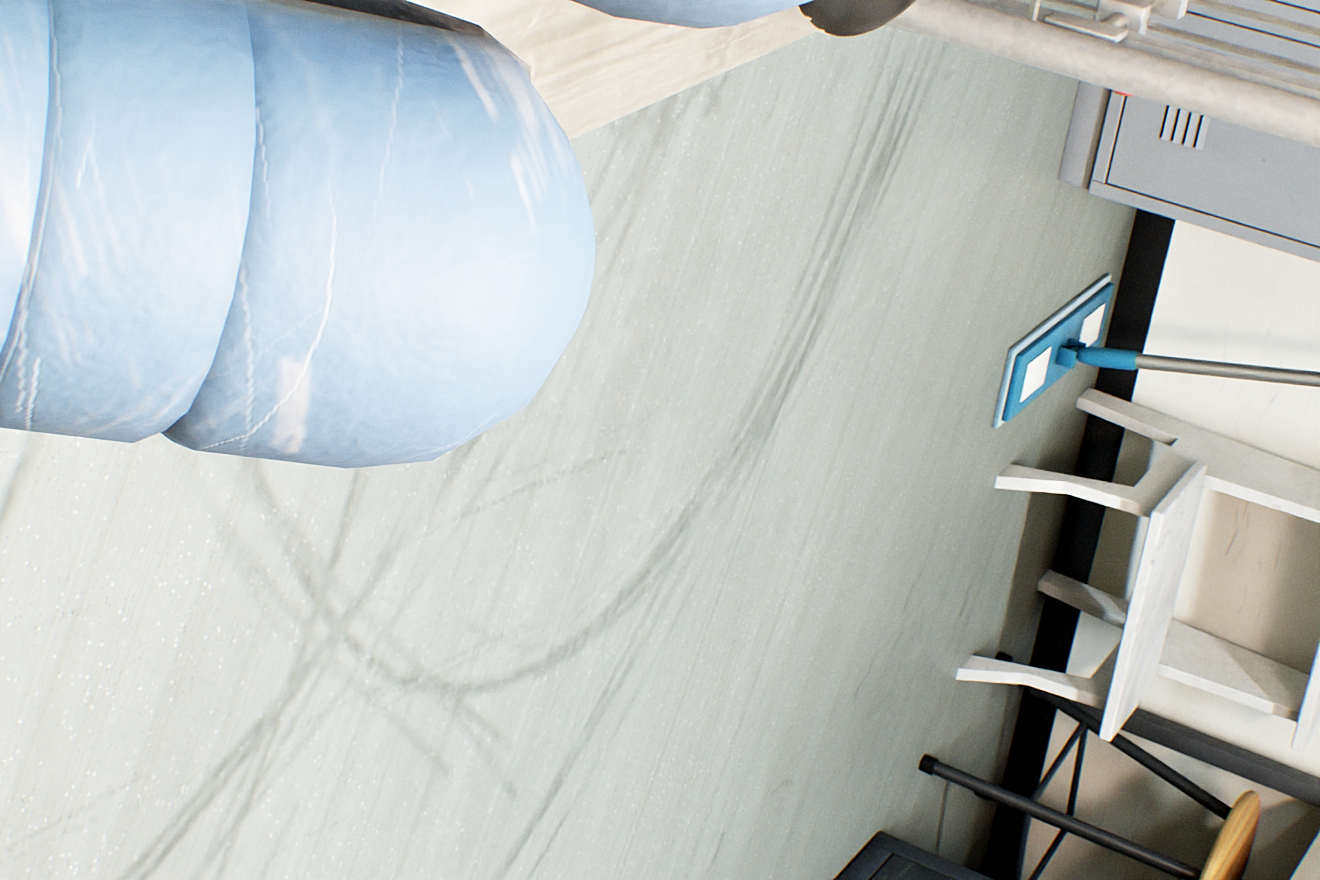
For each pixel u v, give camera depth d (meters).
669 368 2.613
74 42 0.069
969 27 1.363
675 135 2.445
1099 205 3.836
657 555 2.748
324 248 0.071
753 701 3.181
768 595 3.103
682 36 0.327
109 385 0.071
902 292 3.176
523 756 2.606
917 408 3.380
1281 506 3.872
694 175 2.513
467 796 2.517
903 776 3.907
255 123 0.071
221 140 0.070
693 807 3.112
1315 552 4.081
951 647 3.911
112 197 0.068
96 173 0.068
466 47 0.076
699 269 2.599
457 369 0.074
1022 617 4.238
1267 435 4.056
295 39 0.073
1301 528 4.079
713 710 3.063
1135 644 3.857
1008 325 3.624
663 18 0.075
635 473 2.624
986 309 3.507
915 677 3.789
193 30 0.071
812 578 3.228
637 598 2.738
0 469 1.694
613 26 0.309
